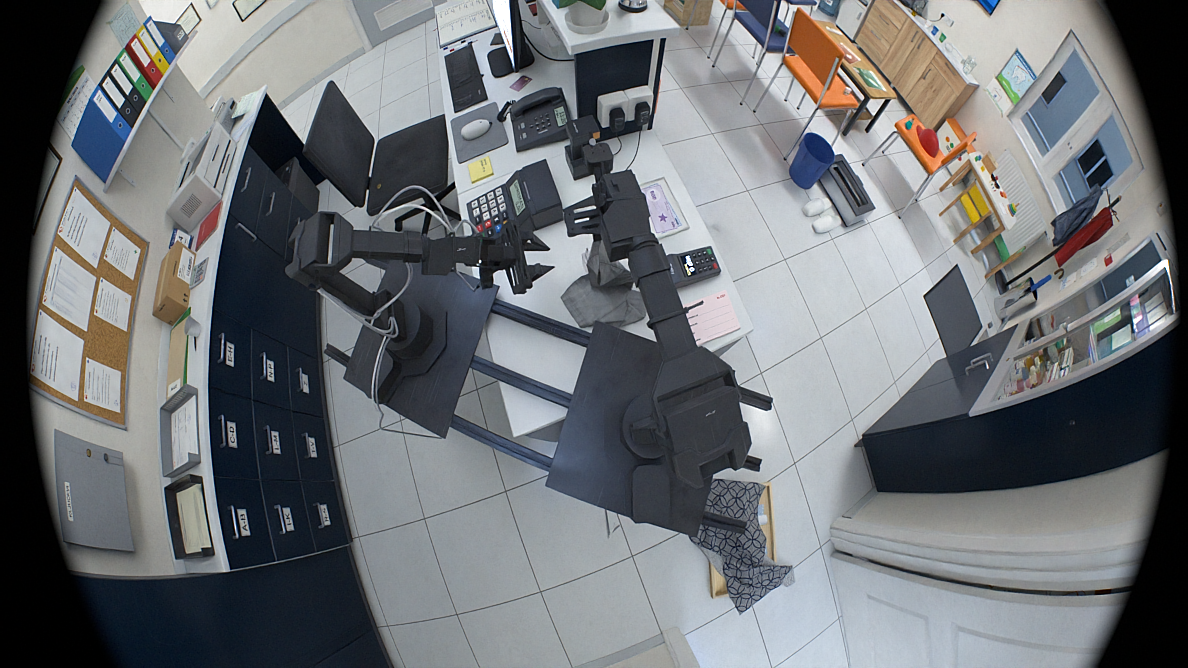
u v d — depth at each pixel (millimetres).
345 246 462
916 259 1873
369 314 649
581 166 985
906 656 731
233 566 544
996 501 600
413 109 2138
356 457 1457
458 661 1191
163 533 400
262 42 1602
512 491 1456
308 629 757
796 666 1179
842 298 1758
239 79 1678
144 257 536
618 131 1067
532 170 944
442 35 1293
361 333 846
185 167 733
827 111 2247
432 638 1218
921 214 2005
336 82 2346
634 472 717
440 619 1254
